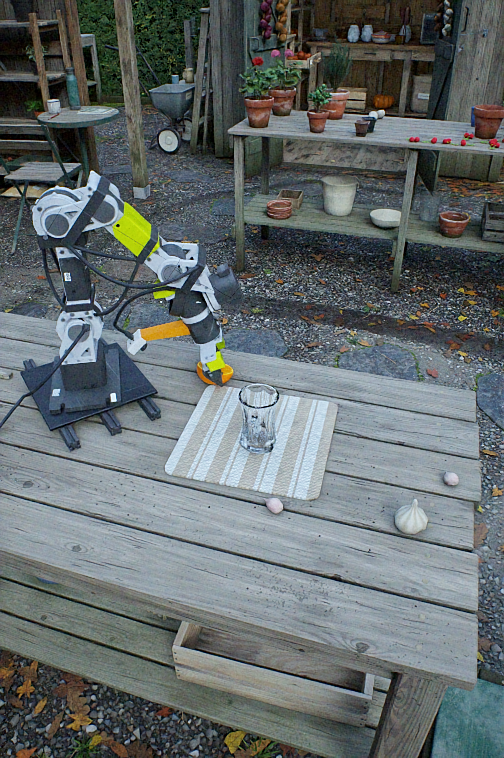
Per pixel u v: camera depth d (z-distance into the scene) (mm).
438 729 1319
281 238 3888
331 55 3065
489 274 3444
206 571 804
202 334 1063
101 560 819
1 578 1447
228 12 4765
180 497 916
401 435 1032
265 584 786
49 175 3512
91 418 1077
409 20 5629
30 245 3823
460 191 4673
